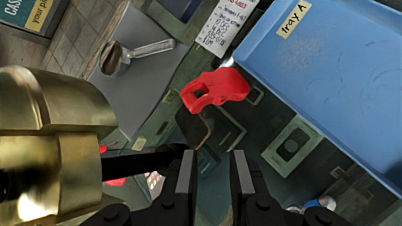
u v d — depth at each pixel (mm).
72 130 134
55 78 151
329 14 253
